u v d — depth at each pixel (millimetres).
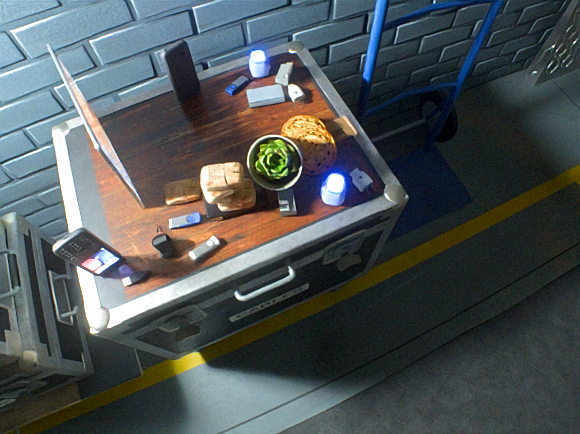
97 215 670
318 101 780
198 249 629
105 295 606
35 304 791
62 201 1066
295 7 868
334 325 1132
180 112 771
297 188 691
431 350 1096
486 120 1473
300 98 777
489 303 1154
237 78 811
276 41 931
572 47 1446
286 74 779
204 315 736
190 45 834
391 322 1134
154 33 766
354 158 719
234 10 804
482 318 1134
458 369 1064
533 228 1266
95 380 917
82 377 895
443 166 1367
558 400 1017
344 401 1034
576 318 1121
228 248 641
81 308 999
